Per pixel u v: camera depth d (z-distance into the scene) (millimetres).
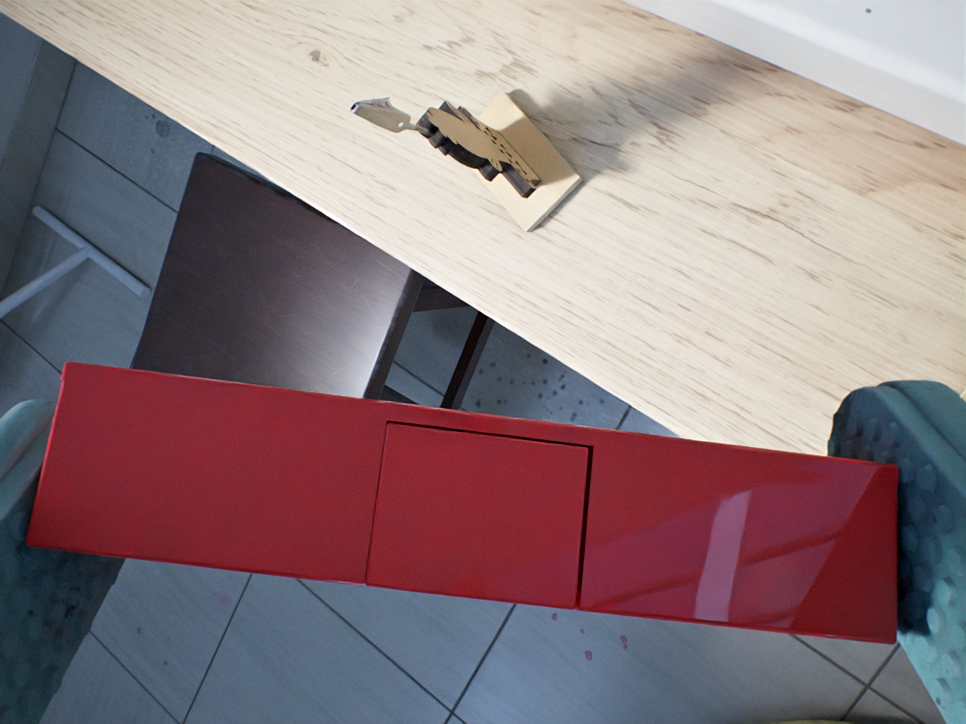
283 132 461
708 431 364
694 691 1138
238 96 475
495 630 1274
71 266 1595
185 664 1583
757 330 353
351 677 1404
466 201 412
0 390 1795
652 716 1167
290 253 826
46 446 92
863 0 261
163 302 909
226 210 861
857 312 335
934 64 253
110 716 1691
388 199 433
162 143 1536
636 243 374
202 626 1556
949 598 83
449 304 955
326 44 445
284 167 462
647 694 1169
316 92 450
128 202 1585
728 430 360
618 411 1166
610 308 382
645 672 1168
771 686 1091
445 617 1313
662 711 1160
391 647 1363
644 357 376
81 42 532
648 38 367
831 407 341
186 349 897
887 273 329
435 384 1298
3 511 82
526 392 1229
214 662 1548
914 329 326
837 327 338
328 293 807
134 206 1578
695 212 362
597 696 1203
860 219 332
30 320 1736
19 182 1666
